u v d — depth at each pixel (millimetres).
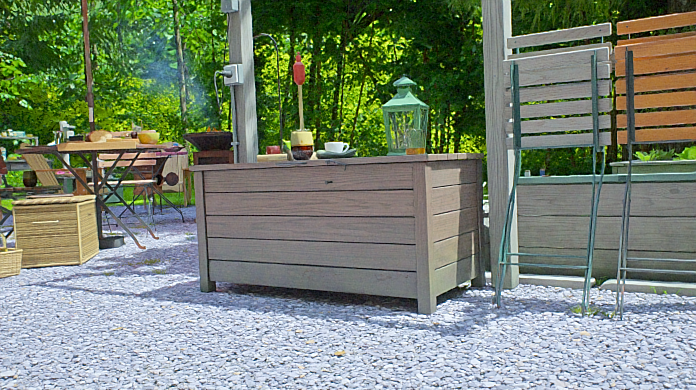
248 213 2611
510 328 1979
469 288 2600
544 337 1874
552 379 1525
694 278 2428
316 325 2135
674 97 2144
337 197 2374
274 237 2546
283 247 2525
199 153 6444
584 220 2630
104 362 1812
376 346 1849
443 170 2312
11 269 3439
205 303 2613
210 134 6332
